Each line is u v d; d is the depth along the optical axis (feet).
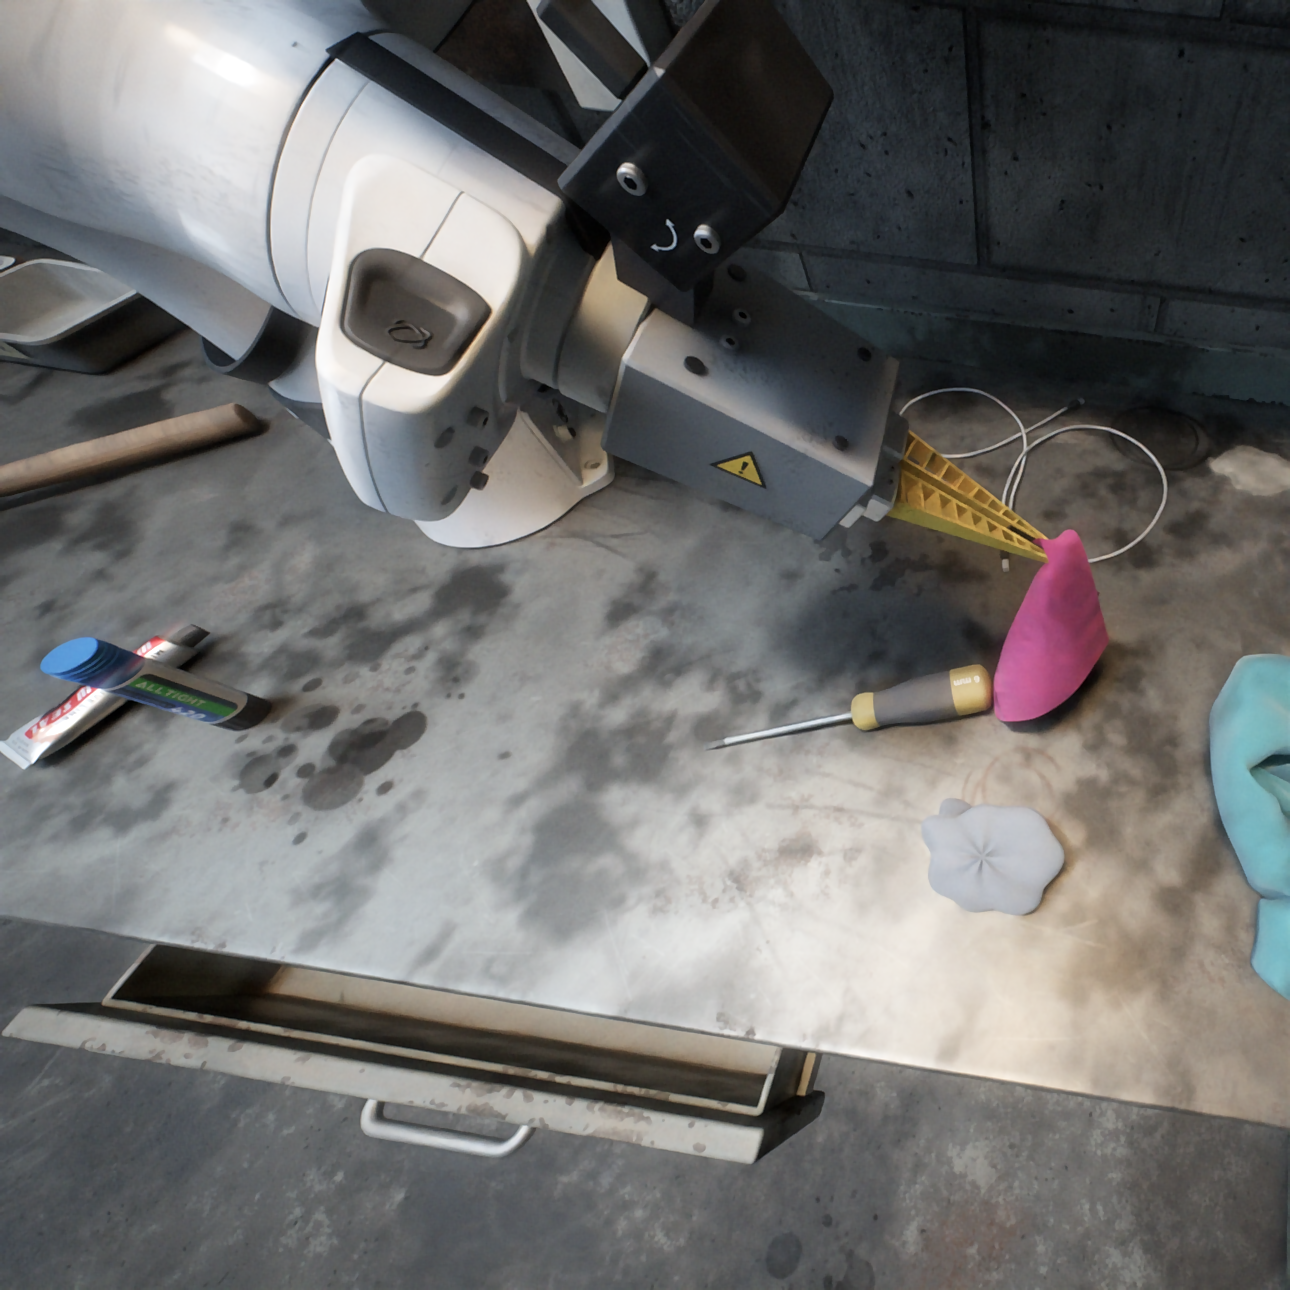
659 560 1.680
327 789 1.299
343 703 1.407
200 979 1.310
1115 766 1.418
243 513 1.698
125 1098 3.163
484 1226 2.971
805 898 1.230
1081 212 1.809
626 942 1.171
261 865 1.213
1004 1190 3.139
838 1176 3.136
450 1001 1.431
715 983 1.142
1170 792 1.390
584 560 1.668
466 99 0.512
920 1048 1.103
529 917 1.186
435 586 1.597
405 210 0.472
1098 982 1.174
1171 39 1.455
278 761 1.327
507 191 0.515
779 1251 2.975
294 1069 1.079
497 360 0.529
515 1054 1.244
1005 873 1.177
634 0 1.447
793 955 1.174
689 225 0.478
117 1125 3.105
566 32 0.415
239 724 1.345
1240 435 2.103
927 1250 3.003
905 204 1.858
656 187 0.454
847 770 1.380
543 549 1.681
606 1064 1.280
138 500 1.704
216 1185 3.003
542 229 0.530
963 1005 1.143
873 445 0.767
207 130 0.430
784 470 0.723
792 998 1.135
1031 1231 3.059
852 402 0.767
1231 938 1.229
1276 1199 3.173
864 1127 3.249
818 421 0.719
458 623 1.539
